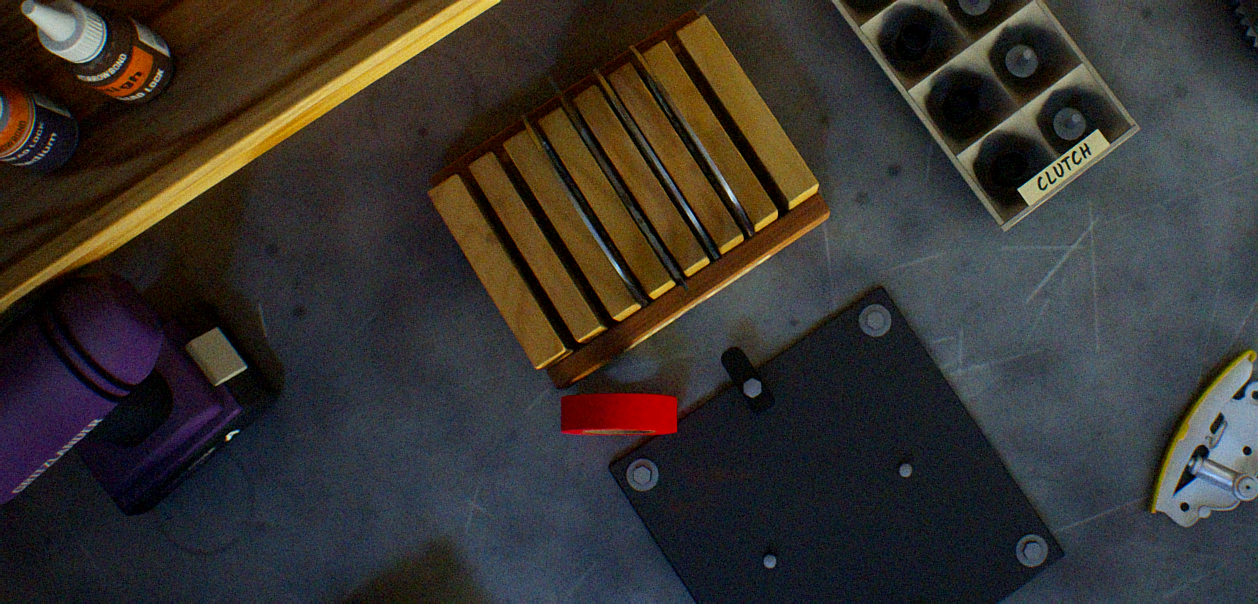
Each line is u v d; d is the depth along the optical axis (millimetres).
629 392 842
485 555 818
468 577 815
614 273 798
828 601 806
